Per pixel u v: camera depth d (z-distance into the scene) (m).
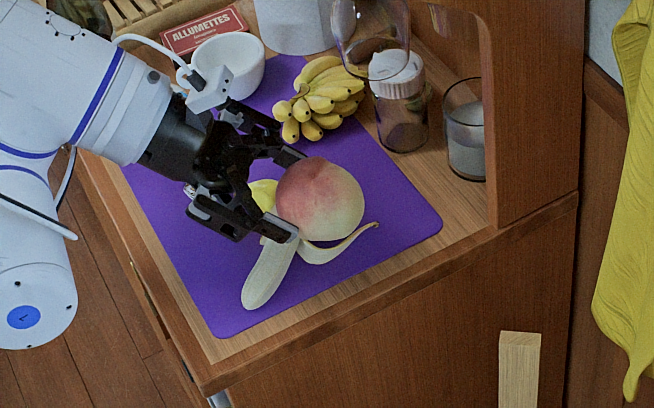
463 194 1.157
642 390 1.235
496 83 0.963
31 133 0.911
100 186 1.247
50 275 0.833
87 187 2.006
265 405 1.119
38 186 0.914
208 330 1.079
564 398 1.502
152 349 2.166
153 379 2.114
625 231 0.903
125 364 2.149
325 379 1.141
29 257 0.831
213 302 1.099
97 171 1.265
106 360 2.162
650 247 0.891
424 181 1.178
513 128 1.017
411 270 1.097
